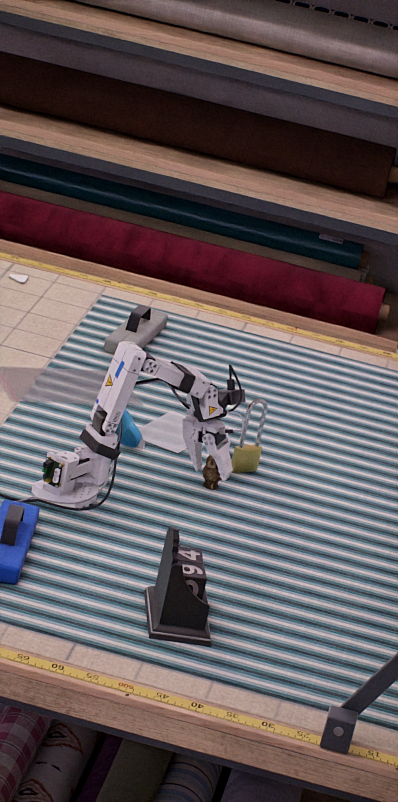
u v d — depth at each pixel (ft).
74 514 10.832
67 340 13.039
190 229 18.976
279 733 9.250
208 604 9.807
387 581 10.850
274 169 18.589
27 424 11.750
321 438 12.422
